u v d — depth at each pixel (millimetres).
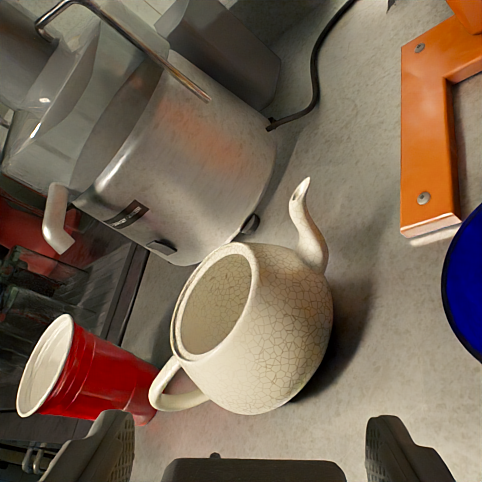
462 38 374
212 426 400
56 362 480
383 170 392
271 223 477
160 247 497
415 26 452
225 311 418
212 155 458
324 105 508
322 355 319
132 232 497
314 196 445
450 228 317
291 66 612
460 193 324
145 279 639
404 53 422
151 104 431
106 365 436
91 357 427
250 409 322
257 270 316
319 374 341
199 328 397
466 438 249
